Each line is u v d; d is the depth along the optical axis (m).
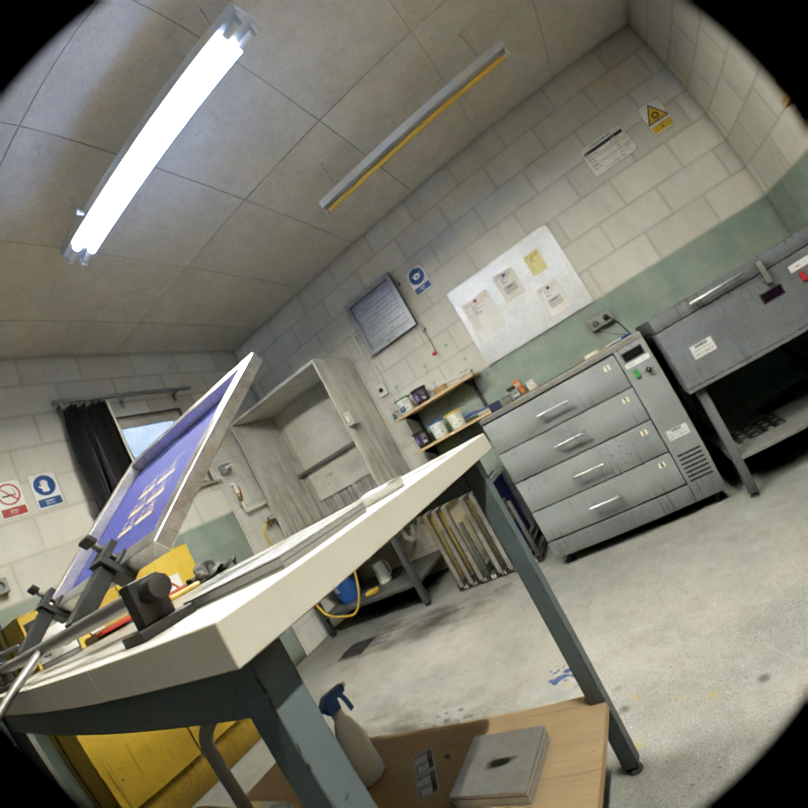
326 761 0.347
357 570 3.820
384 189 2.963
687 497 1.970
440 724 1.517
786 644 0.957
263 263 3.045
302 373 3.210
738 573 1.373
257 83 1.723
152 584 0.435
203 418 1.045
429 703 1.697
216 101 1.702
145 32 1.273
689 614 1.339
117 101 1.459
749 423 2.072
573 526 2.223
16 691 0.560
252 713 0.353
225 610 0.343
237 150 2.013
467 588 2.754
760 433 1.860
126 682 0.388
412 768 1.022
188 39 1.388
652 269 2.568
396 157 2.695
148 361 3.284
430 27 1.860
